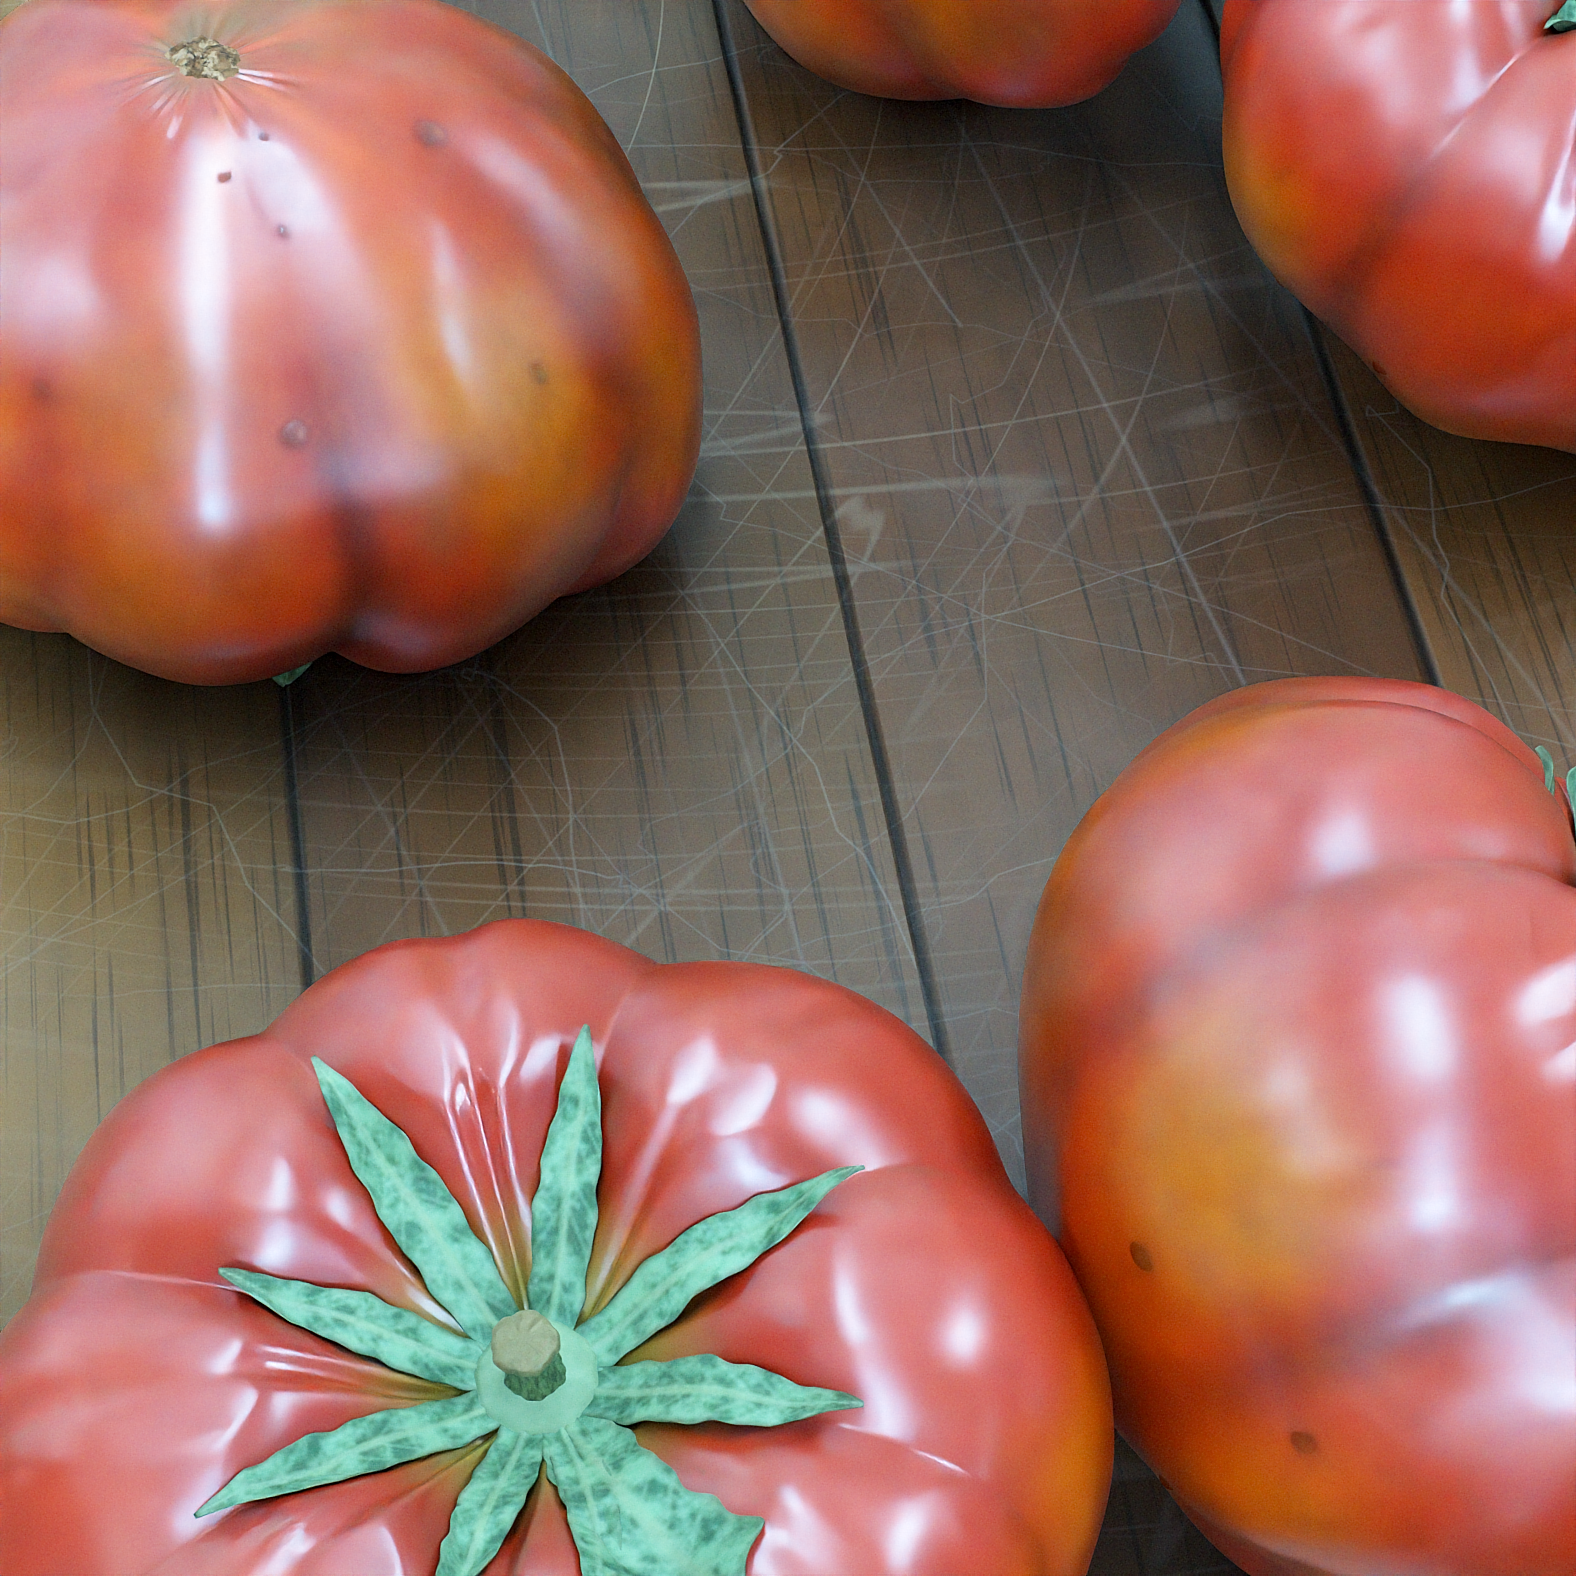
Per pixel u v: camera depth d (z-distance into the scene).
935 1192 0.336
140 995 0.428
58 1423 0.328
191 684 0.444
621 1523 0.323
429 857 0.442
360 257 0.423
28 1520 0.326
